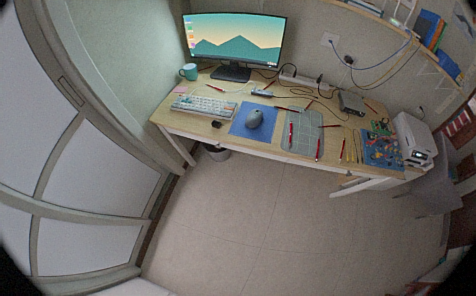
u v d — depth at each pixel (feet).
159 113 2.165
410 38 0.782
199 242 2.807
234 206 3.434
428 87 1.451
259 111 2.045
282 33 1.777
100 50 1.019
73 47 0.683
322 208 3.266
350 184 3.172
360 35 1.607
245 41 2.063
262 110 2.176
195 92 2.442
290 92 2.445
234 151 4.406
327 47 2.073
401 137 1.945
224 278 2.167
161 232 2.881
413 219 2.211
